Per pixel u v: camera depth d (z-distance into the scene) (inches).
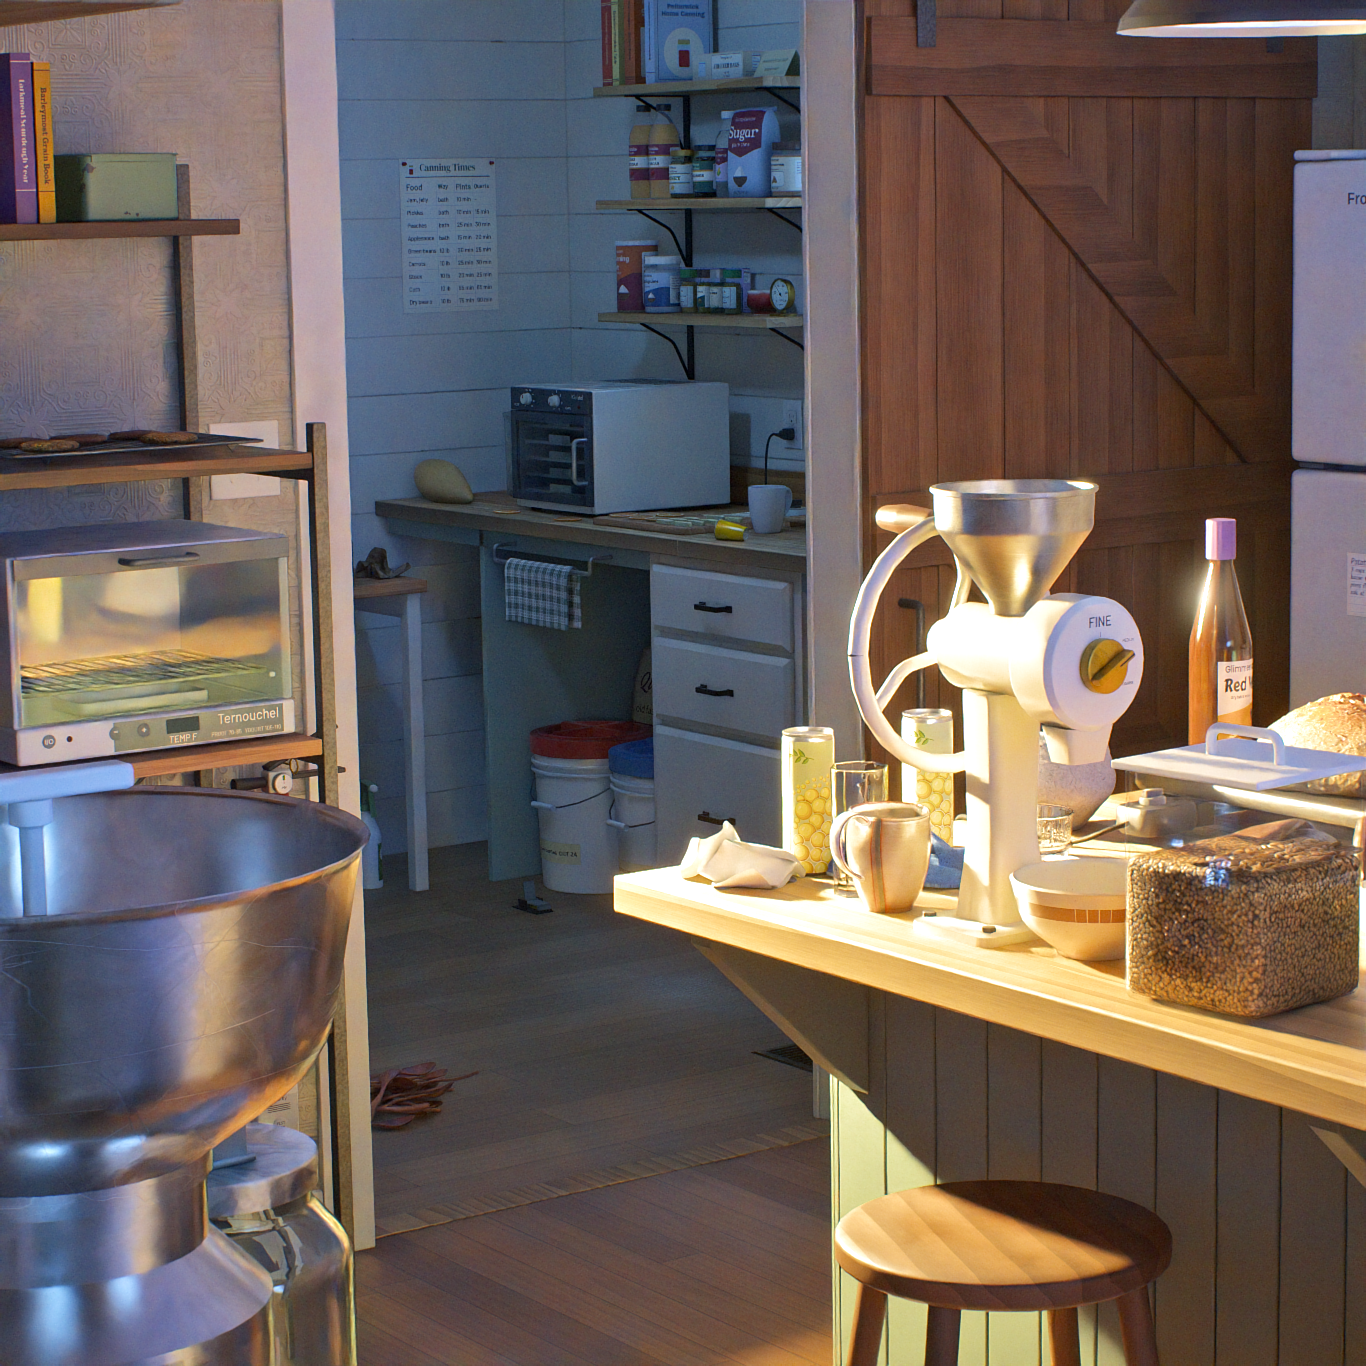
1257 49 235.63
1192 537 237.17
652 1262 201.33
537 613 297.12
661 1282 197.59
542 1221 209.78
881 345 219.29
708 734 282.54
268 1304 54.40
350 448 320.31
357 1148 203.65
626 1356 185.07
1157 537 235.14
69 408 187.49
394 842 328.23
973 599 226.48
